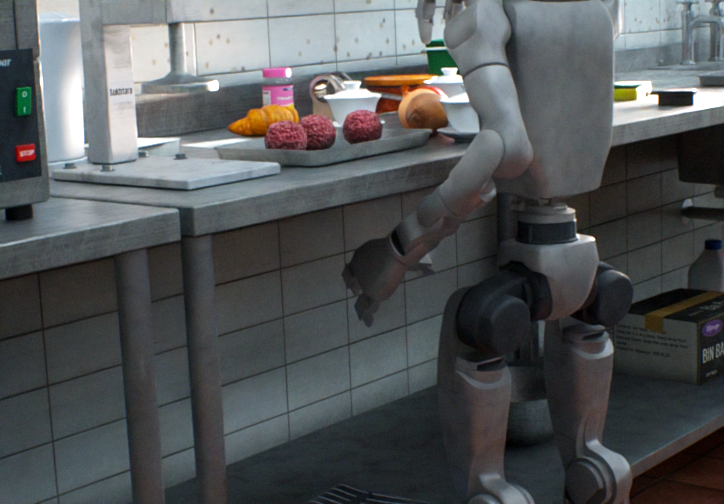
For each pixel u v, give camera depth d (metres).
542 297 2.166
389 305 3.230
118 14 2.017
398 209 3.225
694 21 4.075
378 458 2.840
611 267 2.291
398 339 3.266
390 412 3.143
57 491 2.542
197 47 2.713
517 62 2.068
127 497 2.672
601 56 2.145
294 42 2.917
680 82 3.546
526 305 2.147
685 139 3.933
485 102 1.999
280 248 2.938
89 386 2.580
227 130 2.708
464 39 2.039
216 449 1.875
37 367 2.486
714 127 3.871
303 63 2.943
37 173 1.707
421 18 2.588
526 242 2.184
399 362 3.276
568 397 2.339
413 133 2.268
